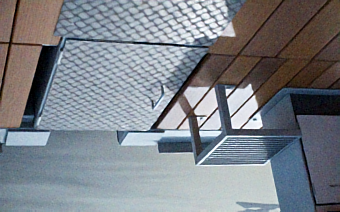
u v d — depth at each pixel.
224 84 2.290
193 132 2.496
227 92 2.360
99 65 2.015
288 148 2.405
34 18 1.729
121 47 1.927
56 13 1.720
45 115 2.319
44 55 2.188
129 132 2.573
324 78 2.360
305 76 2.320
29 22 1.744
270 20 1.908
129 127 2.536
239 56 2.105
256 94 2.415
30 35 1.807
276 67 2.217
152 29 1.855
